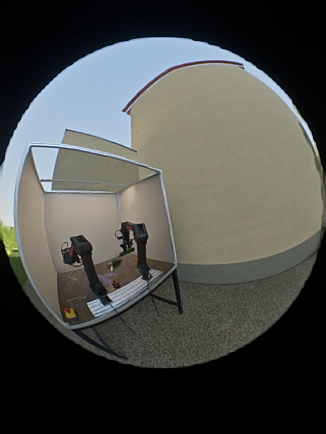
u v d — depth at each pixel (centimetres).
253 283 79.8
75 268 73.3
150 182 108.9
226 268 118.4
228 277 113.8
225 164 122.4
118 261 105.7
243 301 58.8
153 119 196.2
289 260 45.3
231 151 114.7
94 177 133.4
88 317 18.5
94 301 32.3
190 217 156.2
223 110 107.6
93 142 132.5
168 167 176.9
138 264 67.0
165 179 181.1
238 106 87.9
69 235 80.8
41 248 32.9
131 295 45.7
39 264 19.7
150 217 110.0
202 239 144.6
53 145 24.2
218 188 130.8
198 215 148.8
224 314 54.3
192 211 154.2
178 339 34.6
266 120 62.6
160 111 184.0
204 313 69.9
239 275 103.2
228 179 121.6
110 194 139.7
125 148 196.4
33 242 21.6
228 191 122.5
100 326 41.3
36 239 27.7
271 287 44.1
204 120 131.6
